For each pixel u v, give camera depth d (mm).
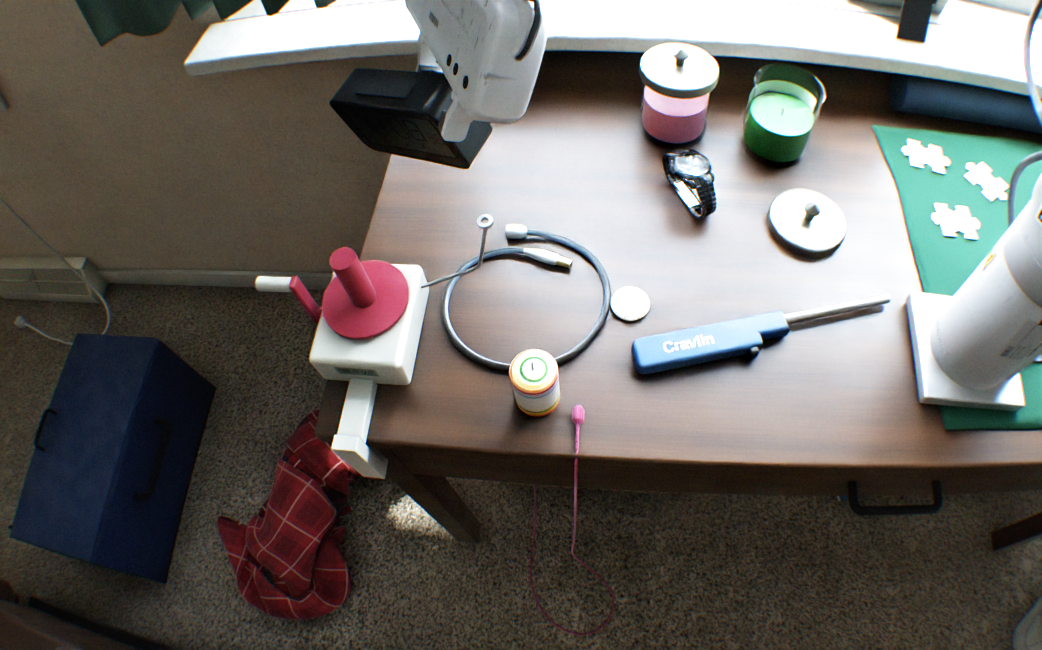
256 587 1108
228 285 1482
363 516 1173
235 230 1285
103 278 1523
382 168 1073
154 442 1117
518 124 731
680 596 1042
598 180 675
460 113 417
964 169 640
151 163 1100
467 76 370
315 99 937
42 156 1092
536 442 534
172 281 1495
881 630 957
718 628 1005
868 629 962
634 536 1107
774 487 599
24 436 1327
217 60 751
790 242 598
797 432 513
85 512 956
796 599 1011
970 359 466
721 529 1095
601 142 704
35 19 779
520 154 705
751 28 671
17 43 820
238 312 1447
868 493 604
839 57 649
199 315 1455
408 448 553
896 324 553
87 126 1010
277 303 1448
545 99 750
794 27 669
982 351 449
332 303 564
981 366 461
